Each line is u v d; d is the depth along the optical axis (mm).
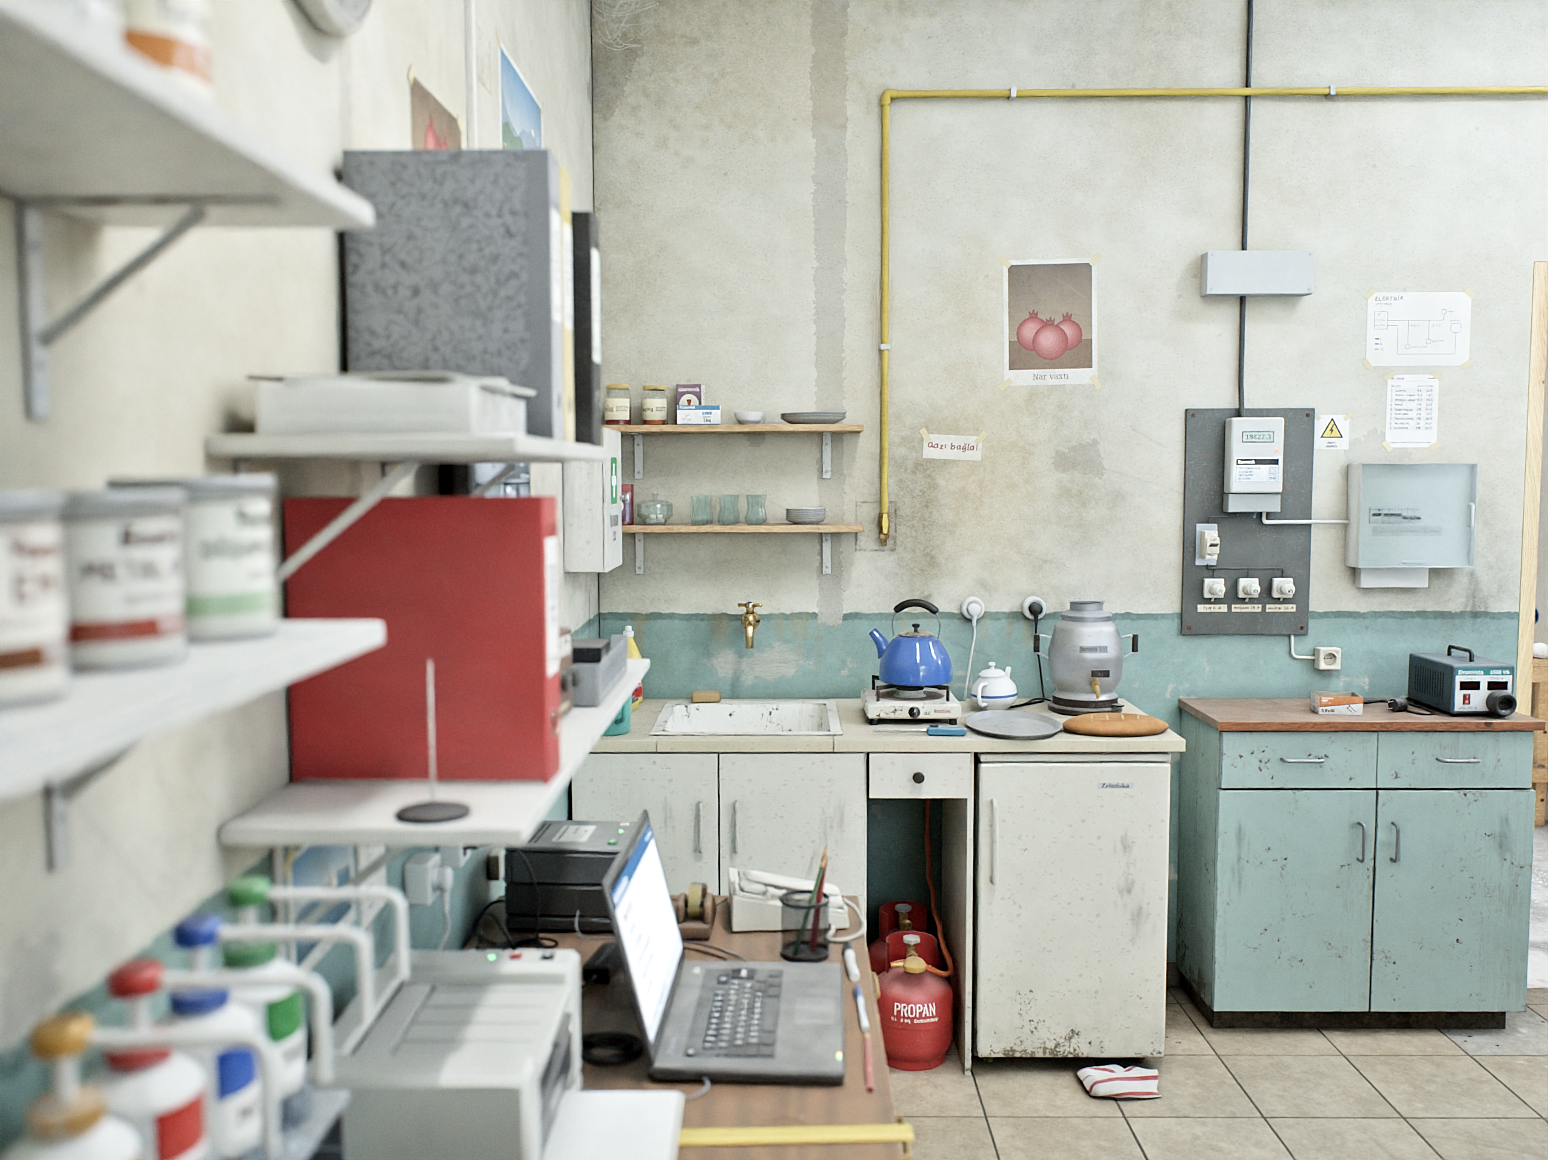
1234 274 3641
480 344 1589
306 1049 1485
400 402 1254
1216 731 3484
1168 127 3672
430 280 1583
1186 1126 3041
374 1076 1291
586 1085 1671
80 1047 774
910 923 3614
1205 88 3634
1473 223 3683
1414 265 3695
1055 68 3663
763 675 3808
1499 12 3637
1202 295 3686
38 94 677
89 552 783
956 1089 3228
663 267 3719
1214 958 3504
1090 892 3251
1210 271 3641
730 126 3686
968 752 3229
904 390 3738
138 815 1102
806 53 3667
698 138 3689
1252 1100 3168
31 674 678
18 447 931
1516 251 3688
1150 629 3785
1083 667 3494
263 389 1250
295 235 1457
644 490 3769
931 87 3671
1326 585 3769
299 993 1059
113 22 758
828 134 3684
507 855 2218
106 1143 782
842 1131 1544
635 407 3751
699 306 3726
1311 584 3769
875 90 3673
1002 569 3776
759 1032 1772
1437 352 3712
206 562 924
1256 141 3672
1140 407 3735
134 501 794
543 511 1400
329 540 1407
